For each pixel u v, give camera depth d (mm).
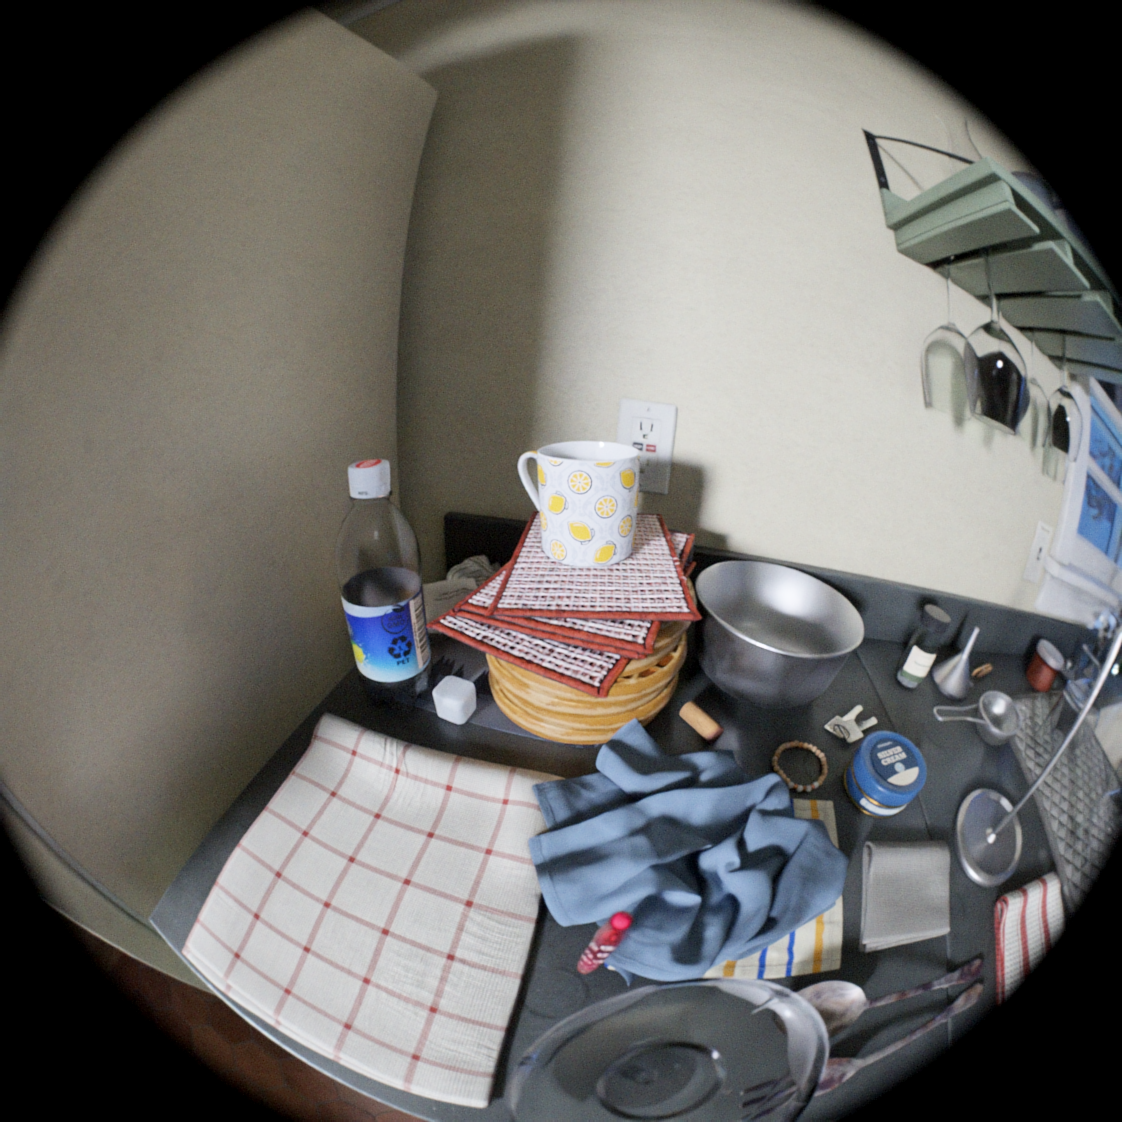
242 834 200
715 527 522
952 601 441
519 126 326
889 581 474
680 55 193
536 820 260
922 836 205
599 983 154
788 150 264
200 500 245
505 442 540
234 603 298
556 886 200
